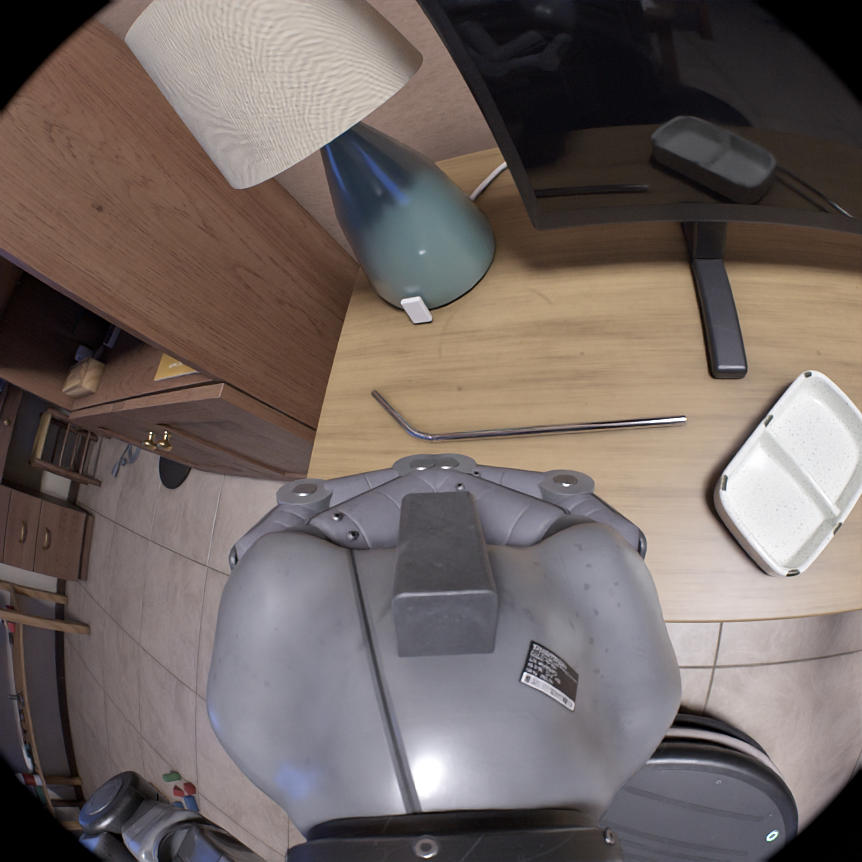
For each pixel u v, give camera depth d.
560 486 0.128
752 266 0.219
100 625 1.429
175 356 0.377
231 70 0.120
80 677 1.460
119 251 0.293
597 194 0.192
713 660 0.551
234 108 0.139
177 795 0.902
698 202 0.174
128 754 1.113
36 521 1.344
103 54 0.184
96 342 0.762
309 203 0.527
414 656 0.057
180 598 1.178
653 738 0.060
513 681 0.054
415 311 0.310
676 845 0.271
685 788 0.313
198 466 1.090
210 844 0.123
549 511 0.111
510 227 0.320
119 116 0.243
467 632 0.056
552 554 0.086
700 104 0.116
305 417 0.548
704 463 0.205
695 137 0.135
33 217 0.197
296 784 0.051
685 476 0.208
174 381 0.489
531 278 0.294
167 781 0.890
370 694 0.054
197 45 0.102
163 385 0.503
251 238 0.446
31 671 1.353
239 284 0.438
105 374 0.679
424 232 0.262
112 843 0.115
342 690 0.056
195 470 1.327
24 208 0.185
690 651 0.579
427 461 0.148
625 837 0.313
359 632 0.063
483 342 0.294
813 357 0.184
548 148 0.171
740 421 0.201
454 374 0.296
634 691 0.065
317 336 0.566
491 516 0.116
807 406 0.175
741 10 0.057
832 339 0.179
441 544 0.065
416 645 0.057
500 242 0.319
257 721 0.062
